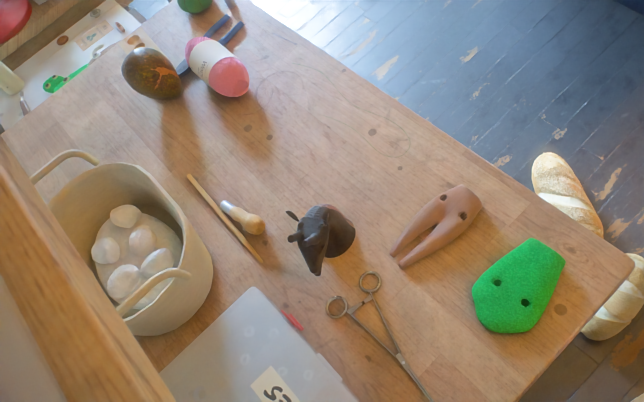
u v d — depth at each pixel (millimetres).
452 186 683
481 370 569
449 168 696
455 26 1950
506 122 1703
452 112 1771
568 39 1801
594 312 573
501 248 628
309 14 2169
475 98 1776
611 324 1271
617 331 1292
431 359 587
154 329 645
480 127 1717
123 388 149
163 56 839
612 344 1324
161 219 757
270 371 575
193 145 823
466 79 1823
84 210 738
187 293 633
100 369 153
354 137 757
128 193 751
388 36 2006
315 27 2123
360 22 2077
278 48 882
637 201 1481
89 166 854
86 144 880
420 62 1907
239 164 783
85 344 158
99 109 914
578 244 609
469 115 1749
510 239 631
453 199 650
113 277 655
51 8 1278
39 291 172
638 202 1478
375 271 652
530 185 1579
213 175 785
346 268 663
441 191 683
